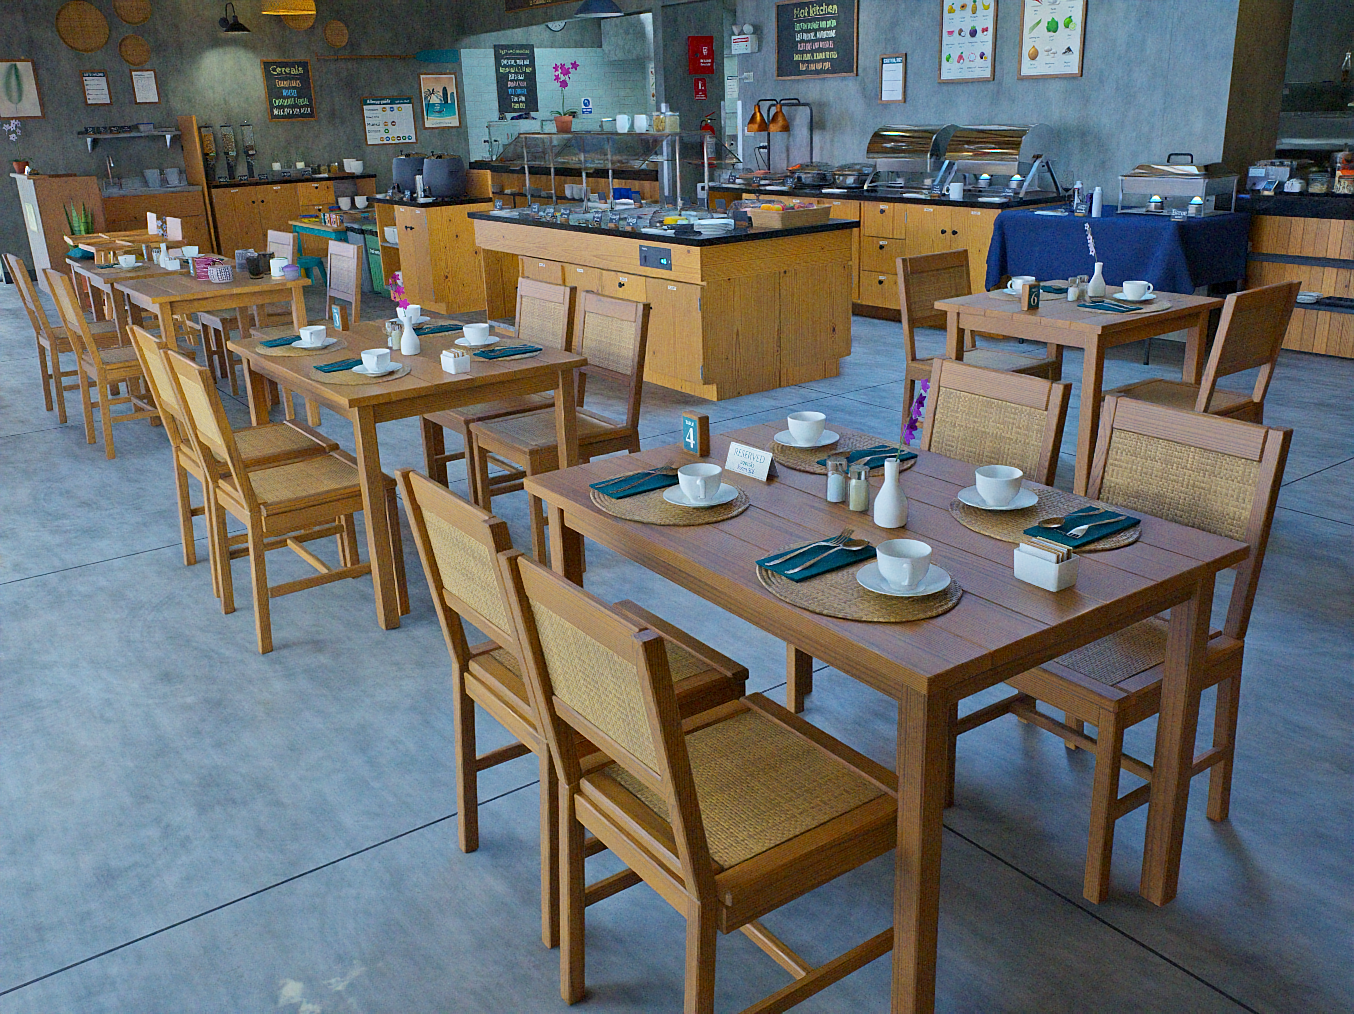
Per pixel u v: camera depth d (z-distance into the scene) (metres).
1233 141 6.811
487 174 9.051
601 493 2.410
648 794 1.904
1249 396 4.158
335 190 13.513
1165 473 2.481
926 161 7.939
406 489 2.221
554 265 7.118
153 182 12.366
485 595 2.121
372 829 2.611
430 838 2.571
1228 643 2.337
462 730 2.429
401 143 13.829
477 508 1.995
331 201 12.945
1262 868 2.375
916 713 1.701
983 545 2.077
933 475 2.466
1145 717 2.212
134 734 3.053
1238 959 2.131
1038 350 7.139
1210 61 6.715
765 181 9.261
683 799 1.584
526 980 2.143
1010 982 2.096
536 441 3.934
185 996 2.134
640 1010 2.062
